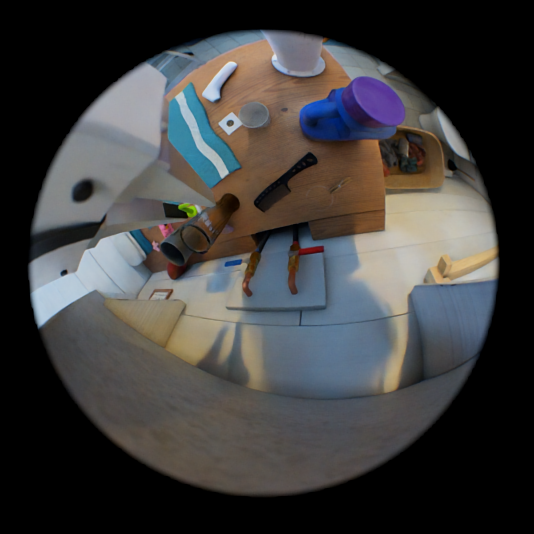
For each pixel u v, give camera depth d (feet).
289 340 0.885
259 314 1.148
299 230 1.811
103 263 1.948
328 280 1.104
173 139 0.934
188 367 0.651
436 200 0.991
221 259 2.075
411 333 0.503
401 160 1.254
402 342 0.508
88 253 1.563
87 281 1.494
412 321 0.546
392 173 1.643
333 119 0.448
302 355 0.773
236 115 0.774
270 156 1.020
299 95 0.560
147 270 3.093
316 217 1.332
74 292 1.101
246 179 1.215
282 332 0.949
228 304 1.268
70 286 1.011
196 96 0.586
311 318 0.939
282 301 1.071
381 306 0.747
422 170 1.216
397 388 0.332
